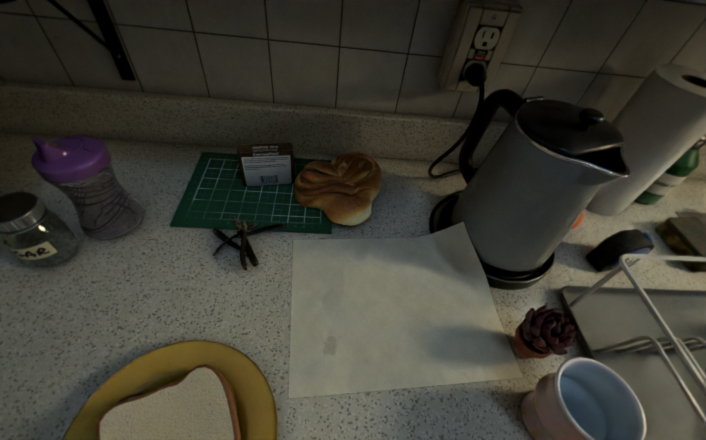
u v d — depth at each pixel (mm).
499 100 443
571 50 517
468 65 482
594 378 334
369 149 629
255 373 355
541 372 404
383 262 485
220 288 431
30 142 571
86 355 363
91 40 489
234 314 411
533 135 352
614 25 491
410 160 652
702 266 524
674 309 481
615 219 602
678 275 530
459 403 371
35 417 322
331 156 634
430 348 408
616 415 318
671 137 480
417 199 581
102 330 382
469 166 541
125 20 470
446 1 462
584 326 447
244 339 392
